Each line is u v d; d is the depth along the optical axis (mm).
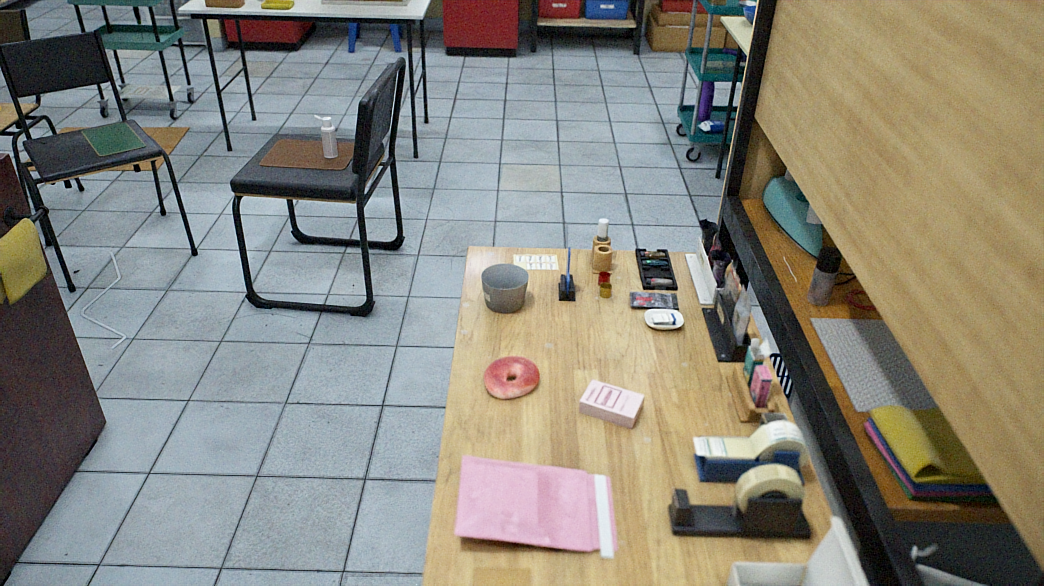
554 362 1347
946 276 962
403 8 3603
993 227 869
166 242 3212
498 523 1018
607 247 1583
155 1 3998
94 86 4720
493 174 3815
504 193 3646
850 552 866
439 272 3065
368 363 2589
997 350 856
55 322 2048
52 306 2033
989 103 883
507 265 1499
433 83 4893
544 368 1333
